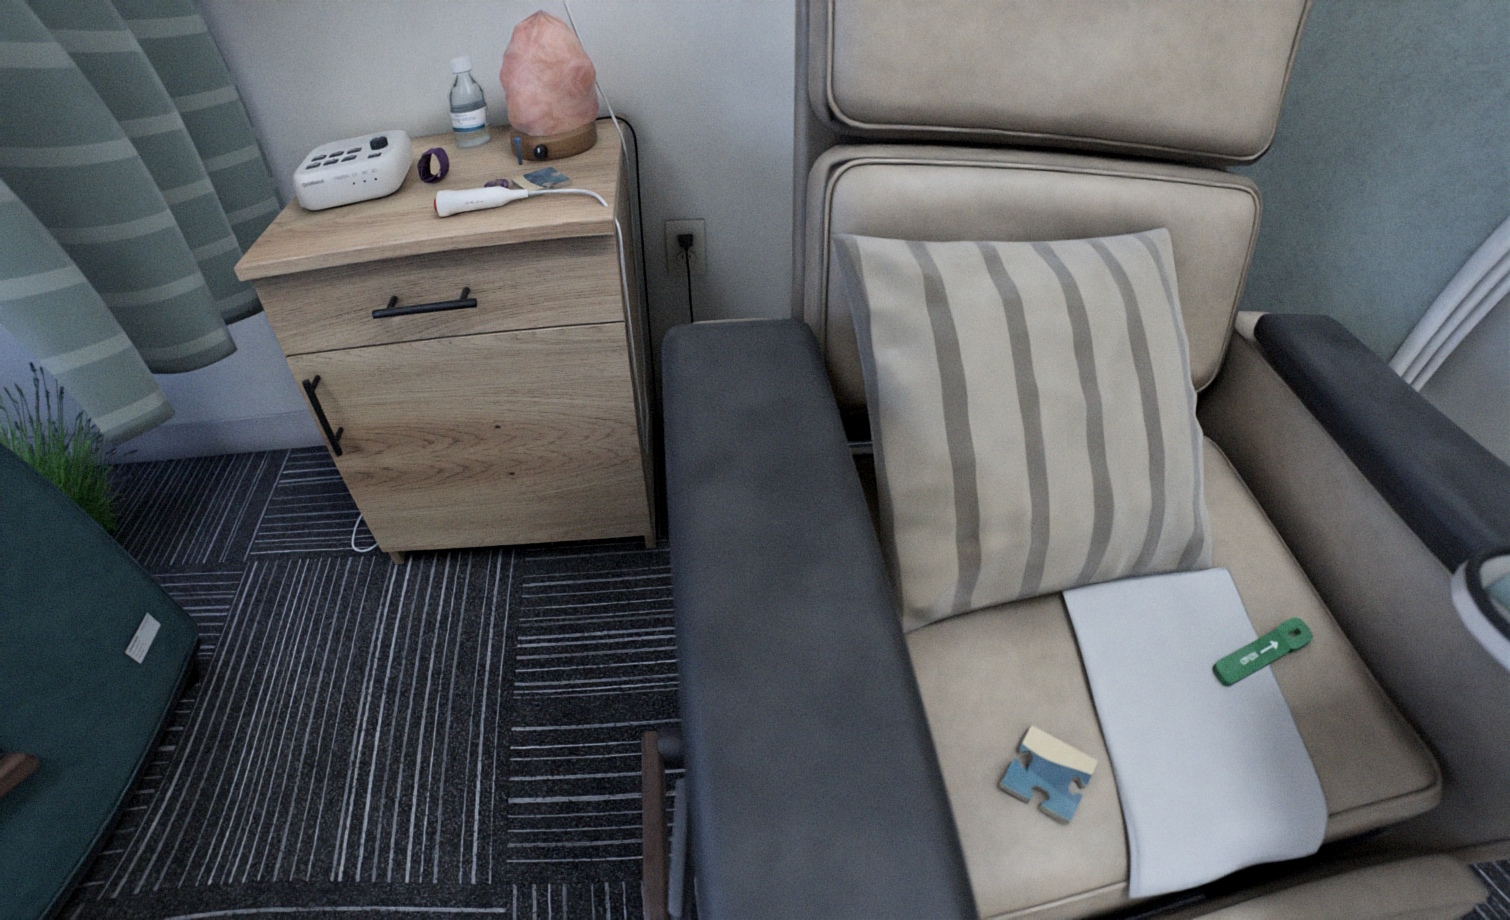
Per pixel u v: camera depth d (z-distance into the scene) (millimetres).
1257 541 682
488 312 885
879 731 374
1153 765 504
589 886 865
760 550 463
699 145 1139
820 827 335
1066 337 570
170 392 1280
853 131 607
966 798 499
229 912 780
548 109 884
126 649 830
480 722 1030
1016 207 641
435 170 922
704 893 317
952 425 568
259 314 1202
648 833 611
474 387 965
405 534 1154
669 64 1033
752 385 583
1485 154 696
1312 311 970
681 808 472
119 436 731
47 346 639
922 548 581
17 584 694
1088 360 572
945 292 577
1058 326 569
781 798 346
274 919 779
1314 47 884
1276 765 495
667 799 965
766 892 310
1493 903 835
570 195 845
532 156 925
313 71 924
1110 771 507
